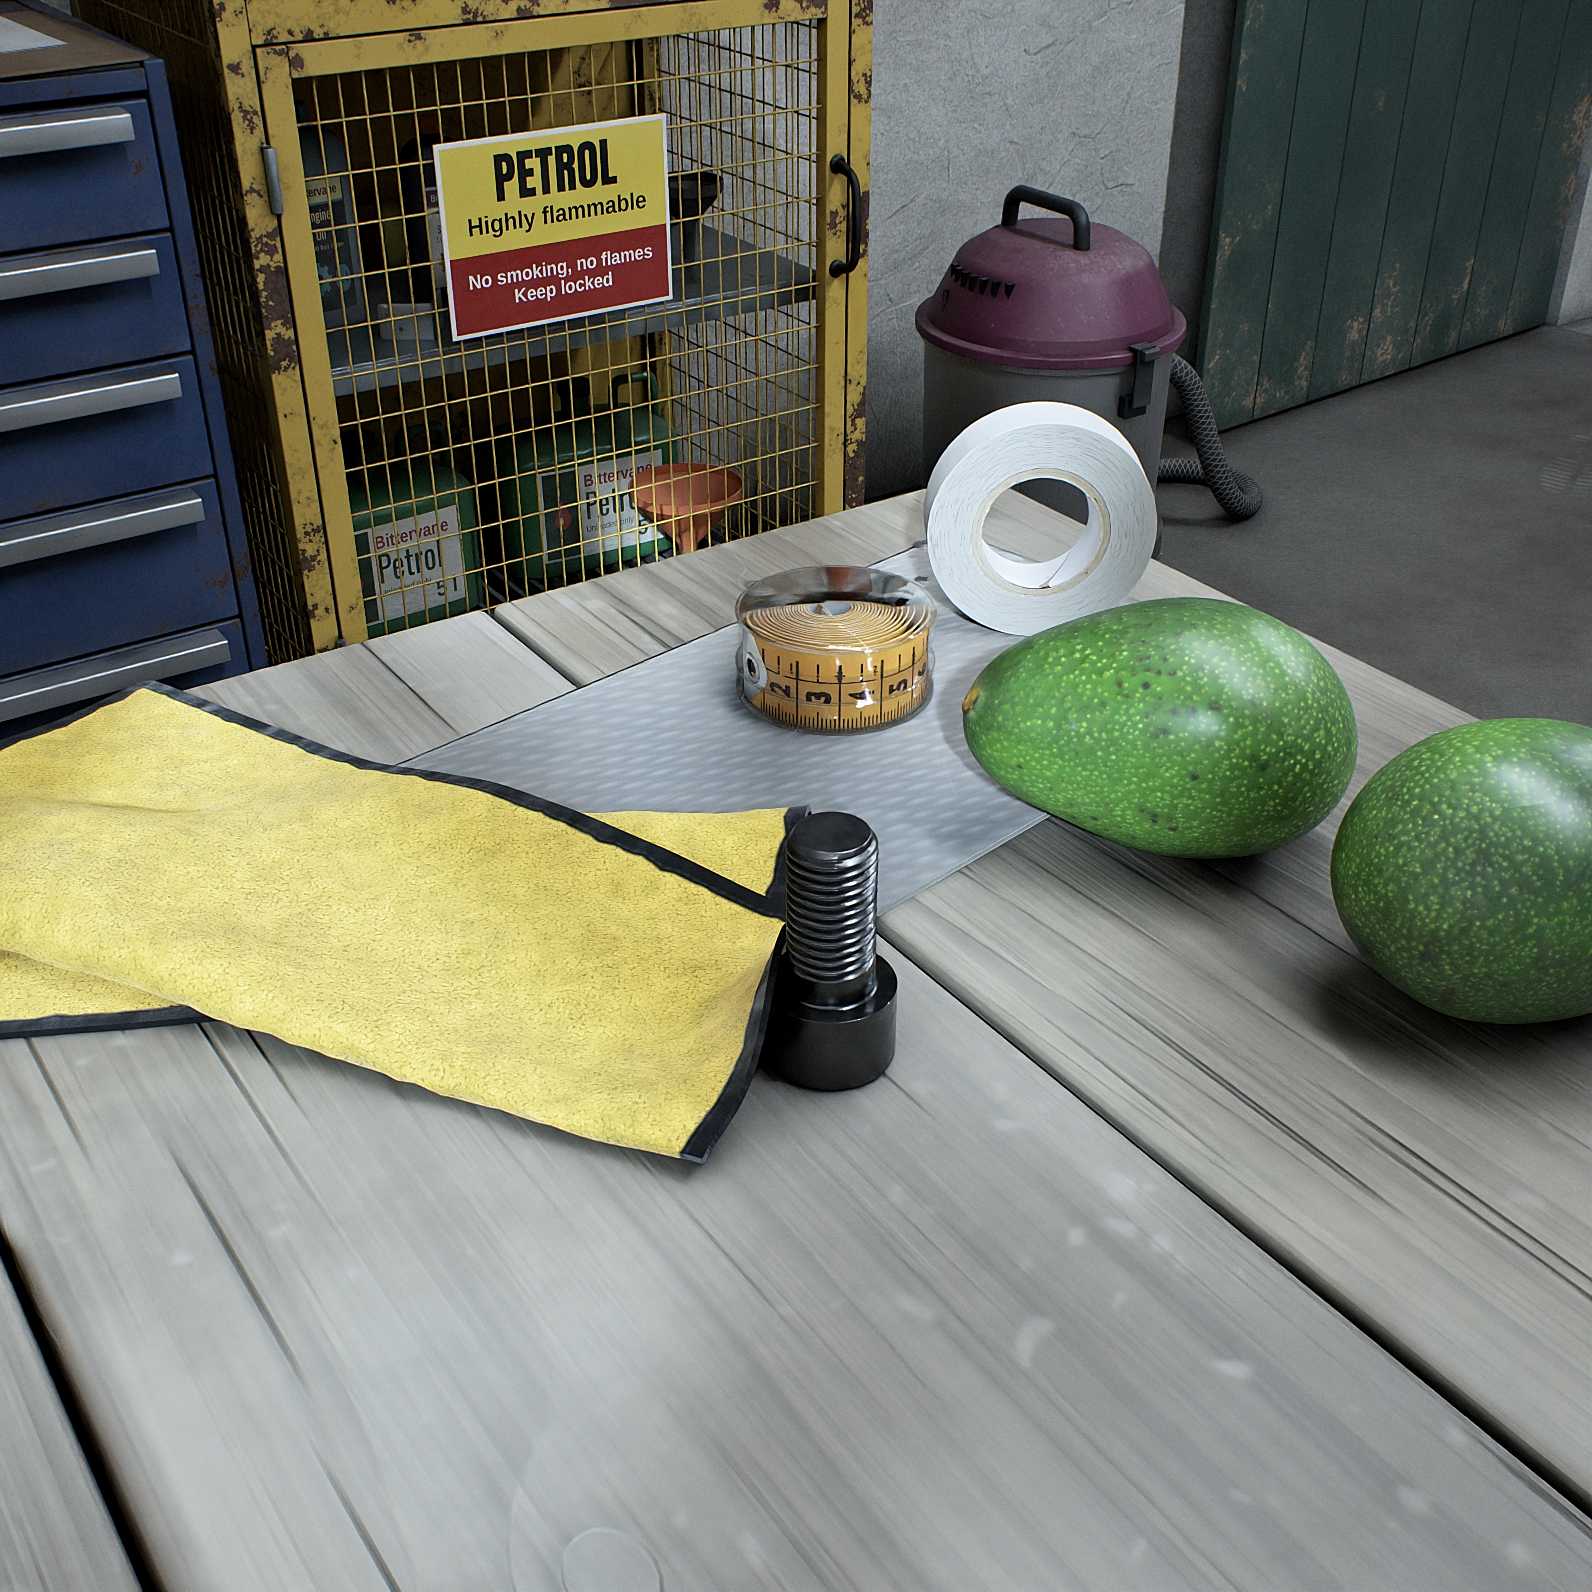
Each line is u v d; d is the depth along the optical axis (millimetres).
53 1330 356
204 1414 338
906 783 522
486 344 2020
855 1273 367
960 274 2469
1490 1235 376
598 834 478
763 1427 335
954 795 517
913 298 2900
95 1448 337
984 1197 385
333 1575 309
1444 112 3274
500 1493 323
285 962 435
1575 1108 409
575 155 1931
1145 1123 405
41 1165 393
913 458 3046
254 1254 371
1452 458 3178
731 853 478
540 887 467
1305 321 3275
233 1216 381
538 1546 314
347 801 500
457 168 1865
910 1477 326
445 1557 312
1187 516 2964
